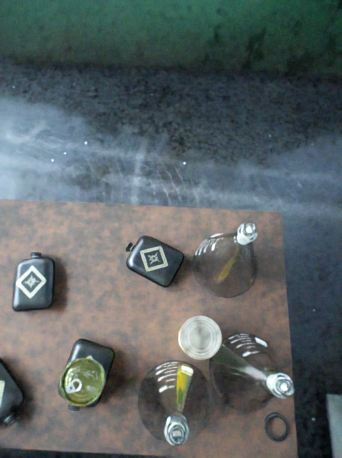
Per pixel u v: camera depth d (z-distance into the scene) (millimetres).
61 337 666
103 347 641
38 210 764
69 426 610
